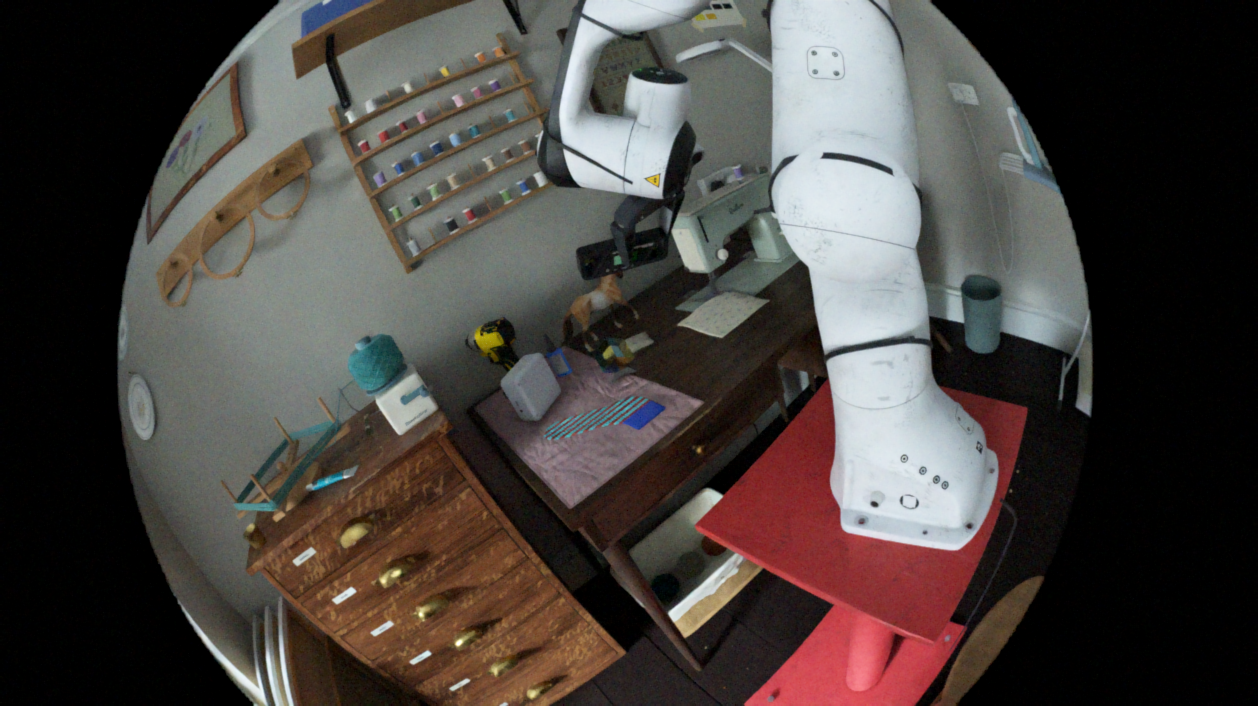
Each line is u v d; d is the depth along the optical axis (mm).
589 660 1072
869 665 655
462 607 858
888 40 199
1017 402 1158
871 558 380
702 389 825
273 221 854
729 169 1438
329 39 670
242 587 908
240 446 897
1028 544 720
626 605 1356
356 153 925
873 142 211
